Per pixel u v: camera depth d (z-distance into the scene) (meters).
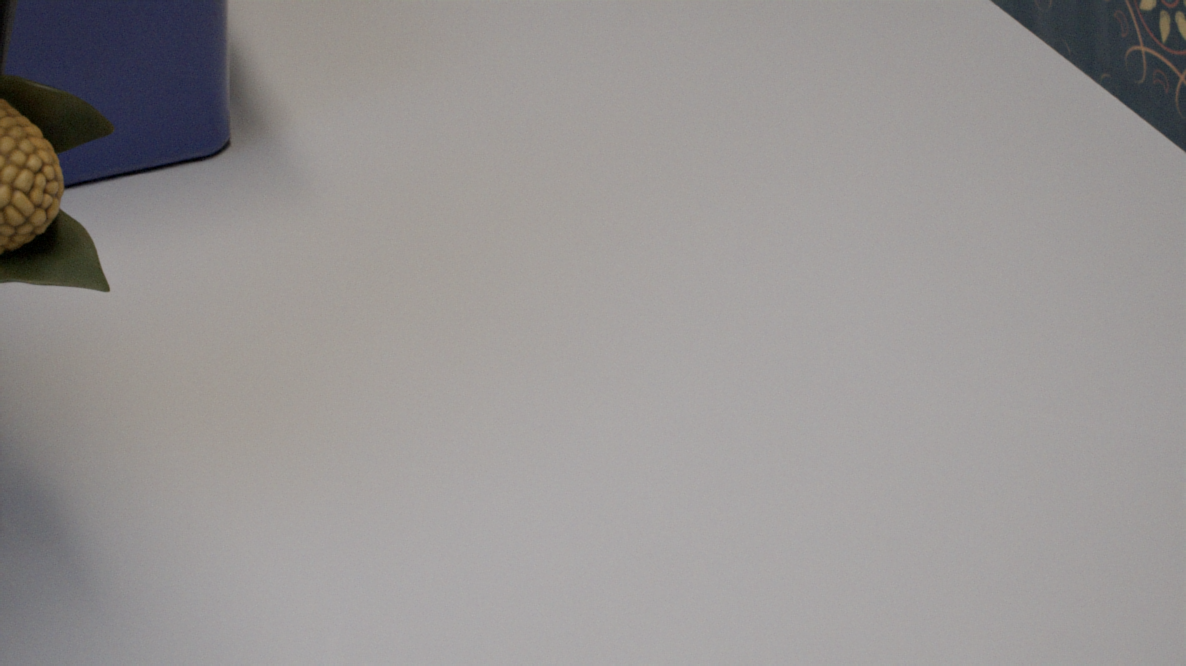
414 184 0.942
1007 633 0.725
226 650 0.732
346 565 0.762
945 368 0.833
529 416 0.820
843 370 0.834
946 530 0.764
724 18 1.040
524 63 1.015
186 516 0.784
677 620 0.736
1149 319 0.851
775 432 0.808
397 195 0.936
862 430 0.807
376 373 0.843
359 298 0.880
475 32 1.039
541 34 1.035
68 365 0.854
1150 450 0.792
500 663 0.723
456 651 0.728
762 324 0.858
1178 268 0.876
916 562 0.752
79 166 0.943
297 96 1.001
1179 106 0.935
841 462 0.794
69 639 0.738
